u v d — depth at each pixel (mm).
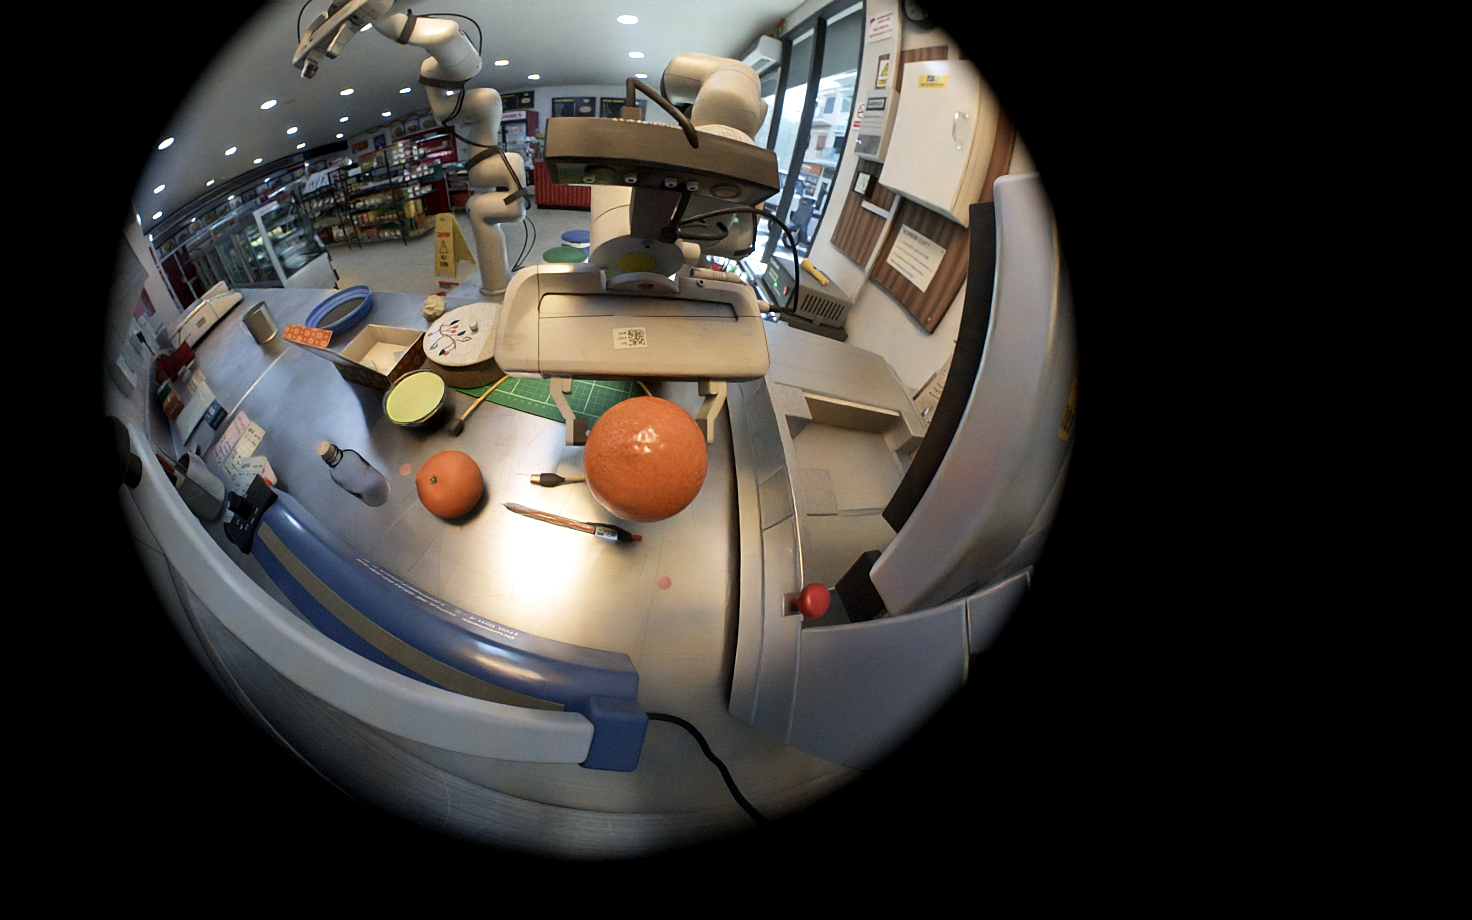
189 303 2345
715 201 198
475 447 300
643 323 180
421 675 93
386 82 2106
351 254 3288
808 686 63
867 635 53
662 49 1976
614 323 179
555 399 178
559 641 167
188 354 331
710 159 104
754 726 71
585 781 66
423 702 51
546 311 182
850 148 662
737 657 137
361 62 1246
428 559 205
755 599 157
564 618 182
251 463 207
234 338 432
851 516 148
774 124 1367
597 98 4268
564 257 1632
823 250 991
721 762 66
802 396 242
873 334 678
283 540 127
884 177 446
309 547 135
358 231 3362
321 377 356
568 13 1270
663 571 214
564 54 2383
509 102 4493
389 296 543
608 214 183
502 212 665
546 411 339
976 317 51
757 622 140
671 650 160
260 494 144
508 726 57
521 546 227
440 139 5209
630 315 183
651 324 180
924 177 291
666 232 163
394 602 129
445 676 96
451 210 4407
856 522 143
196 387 279
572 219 3965
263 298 603
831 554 130
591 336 177
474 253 2916
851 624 67
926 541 56
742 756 68
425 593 169
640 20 1340
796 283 187
